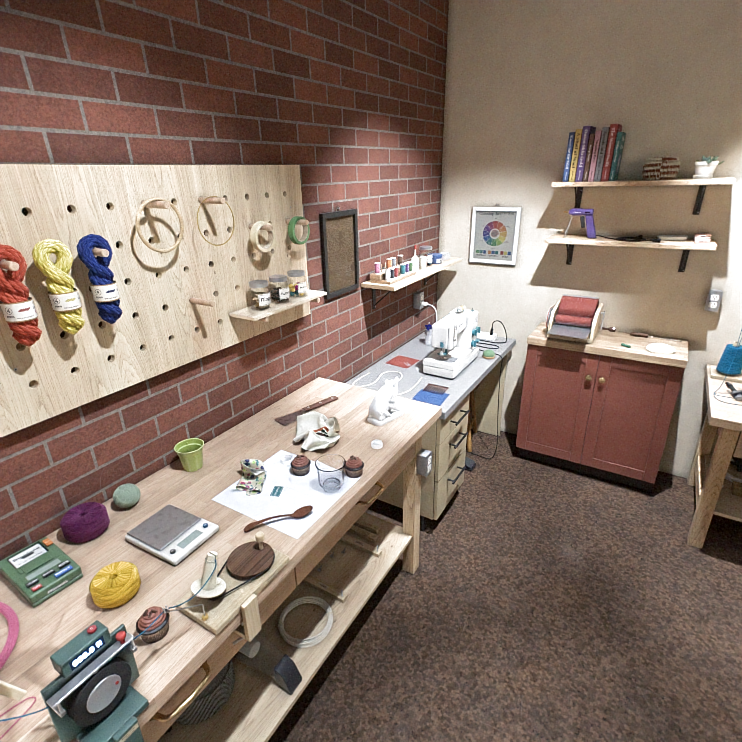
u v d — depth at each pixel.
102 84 1.235
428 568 2.289
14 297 1.057
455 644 1.928
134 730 0.867
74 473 1.362
